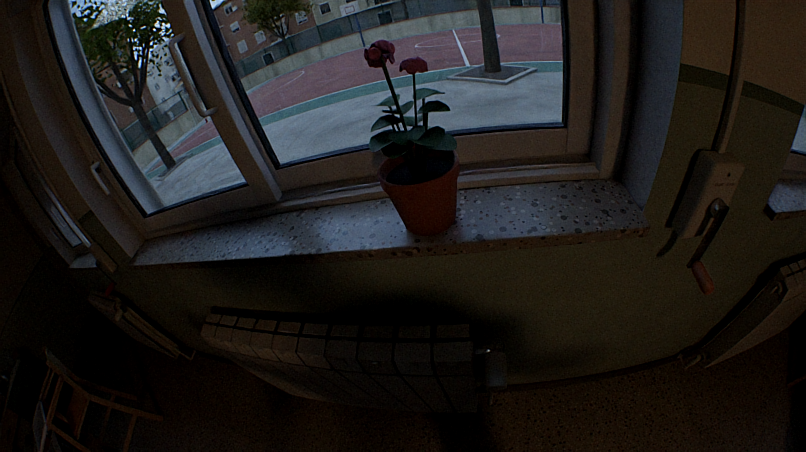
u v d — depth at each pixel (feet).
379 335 1.870
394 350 1.852
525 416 3.122
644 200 1.125
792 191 0.814
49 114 0.841
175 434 3.351
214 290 2.192
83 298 5.740
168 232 2.150
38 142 0.885
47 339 3.475
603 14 0.844
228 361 4.307
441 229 1.325
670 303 1.749
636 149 1.125
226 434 3.434
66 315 4.709
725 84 0.579
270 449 3.252
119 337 5.557
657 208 1.119
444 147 1.077
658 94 0.824
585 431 2.715
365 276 1.722
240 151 1.497
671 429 2.202
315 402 3.815
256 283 1.963
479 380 3.160
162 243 2.060
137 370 4.560
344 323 2.252
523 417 3.120
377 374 1.905
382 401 2.689
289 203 1.784
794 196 0.780
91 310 6.056
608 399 2.909
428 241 1.322
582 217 1.218
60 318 4.372
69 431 2.602
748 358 2.161
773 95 0.461
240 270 1.859
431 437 3.196
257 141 1.587
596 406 2.904
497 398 3.407
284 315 2.309
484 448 2.943
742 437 1.416
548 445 2.746
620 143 1.217
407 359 1.729
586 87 1.176
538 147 1.481
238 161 1.552
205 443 3.275
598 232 1.141
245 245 1.641
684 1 0.435
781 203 0.814
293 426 3.537
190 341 4.104
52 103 0.840
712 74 0.581
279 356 2.002
